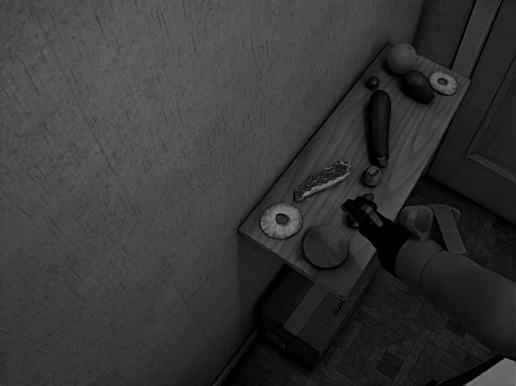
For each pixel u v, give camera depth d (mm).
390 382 1427
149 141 482
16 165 338
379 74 1066
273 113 731
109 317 593
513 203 1640
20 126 324
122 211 502
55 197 396
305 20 659
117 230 511
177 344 892
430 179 1863
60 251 438
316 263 794
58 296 469
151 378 860
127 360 715
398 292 1601
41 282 433
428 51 1410
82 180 418
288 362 1482
